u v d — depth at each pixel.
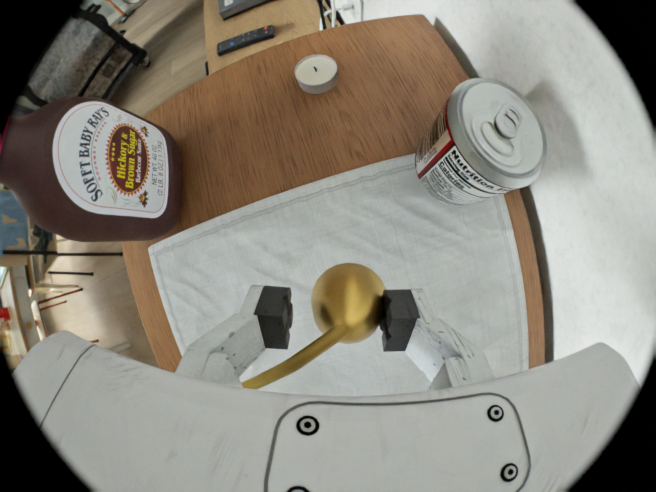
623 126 0.059
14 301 0.416
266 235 0.204
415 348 0.077
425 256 0.192
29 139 0.055
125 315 1.151
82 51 0.614
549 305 0.189
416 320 0.075
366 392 0.197
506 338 0.184
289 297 0.088
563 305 0.165
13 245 0.428
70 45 0.504
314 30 0.522
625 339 0.079
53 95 0.626
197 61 1.095
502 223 0.184
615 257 0.093
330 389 0.200
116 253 1.103
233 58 0.545
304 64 0.189
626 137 0.060
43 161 0.068
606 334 0.102
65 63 0.561
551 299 0.184
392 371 0.195
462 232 0.188
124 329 1.156
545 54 0.095
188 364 0.054
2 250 0.352
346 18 0.490
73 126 0.086
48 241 0.716
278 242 0.203
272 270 0.204
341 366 0.199
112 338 1.175
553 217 0.162
